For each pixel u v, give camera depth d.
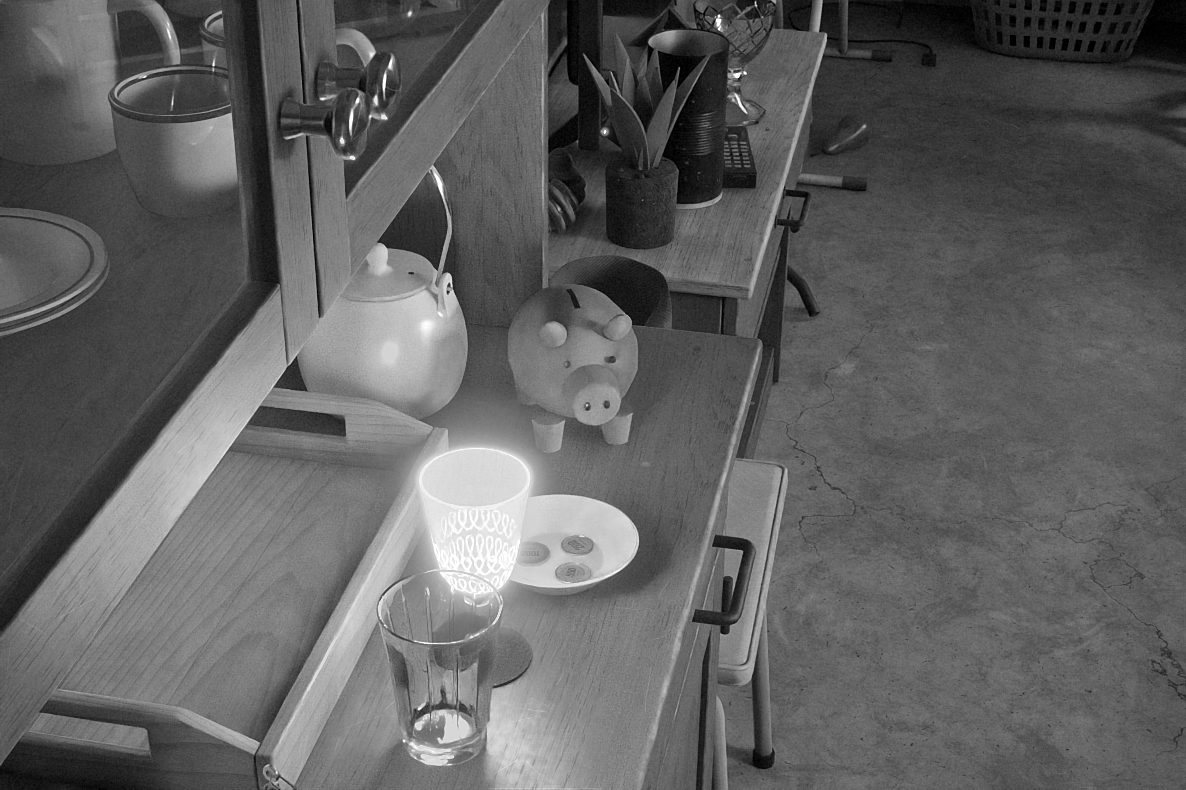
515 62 1.434
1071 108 4.327
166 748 1.037
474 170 1.487
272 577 1.229
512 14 1.229
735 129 2.493
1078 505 2.878
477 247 1.521
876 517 2.844
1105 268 3.599
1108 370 3.249
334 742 1.102
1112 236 3.724
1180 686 2.498
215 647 1.164
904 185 3.932
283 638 1.173
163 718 1.026
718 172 2.320
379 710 1.127
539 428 1.373
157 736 1.034
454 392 1.424
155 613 1.194
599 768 1.085
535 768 1.084
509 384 1.472
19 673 0.636
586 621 1.206
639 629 1.200
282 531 1.276
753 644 1.845
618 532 1.263
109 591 0.701
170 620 1.188
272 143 0.817
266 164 0.820
